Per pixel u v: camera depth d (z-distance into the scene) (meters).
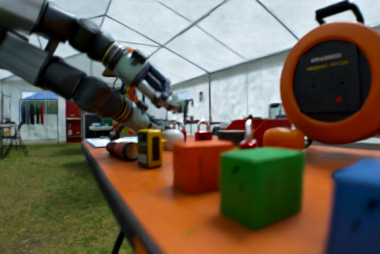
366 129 0.340
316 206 0.181
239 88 5.231
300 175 0.170
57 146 6.496
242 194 0.157
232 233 0.146
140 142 0.376
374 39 0.319
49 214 1.728
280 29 3.579
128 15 4.738
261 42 4.132
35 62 0.379
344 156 0.411
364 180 0.084
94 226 1.577
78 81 0.398
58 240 1.330
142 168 0.361
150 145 0.359
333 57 0.379
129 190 0.246
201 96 6.705
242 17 3.639
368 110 0.329
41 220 1.599
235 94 5.363
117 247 0.805
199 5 3.717
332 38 0.381
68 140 7.074
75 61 7.335
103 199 2.170
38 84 0.388
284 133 0.386
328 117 0.399
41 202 1.983
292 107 0.463
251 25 3.756
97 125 3.286
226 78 5.655
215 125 6.118
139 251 0.145
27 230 1.410
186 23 4.391
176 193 0.236
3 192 2.157
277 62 4.215
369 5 2.321
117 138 0.533
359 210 0.085
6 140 6.294
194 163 0.233
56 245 1.266
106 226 1.588
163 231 0.152
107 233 1.481
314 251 0.114
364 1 2.303
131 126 0.494
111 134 0.521
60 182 2.711
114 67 0.443
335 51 0.375
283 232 0.142
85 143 0.744
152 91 0.438
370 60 0.321
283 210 0.160
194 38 4.836
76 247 1.269
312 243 0.123
